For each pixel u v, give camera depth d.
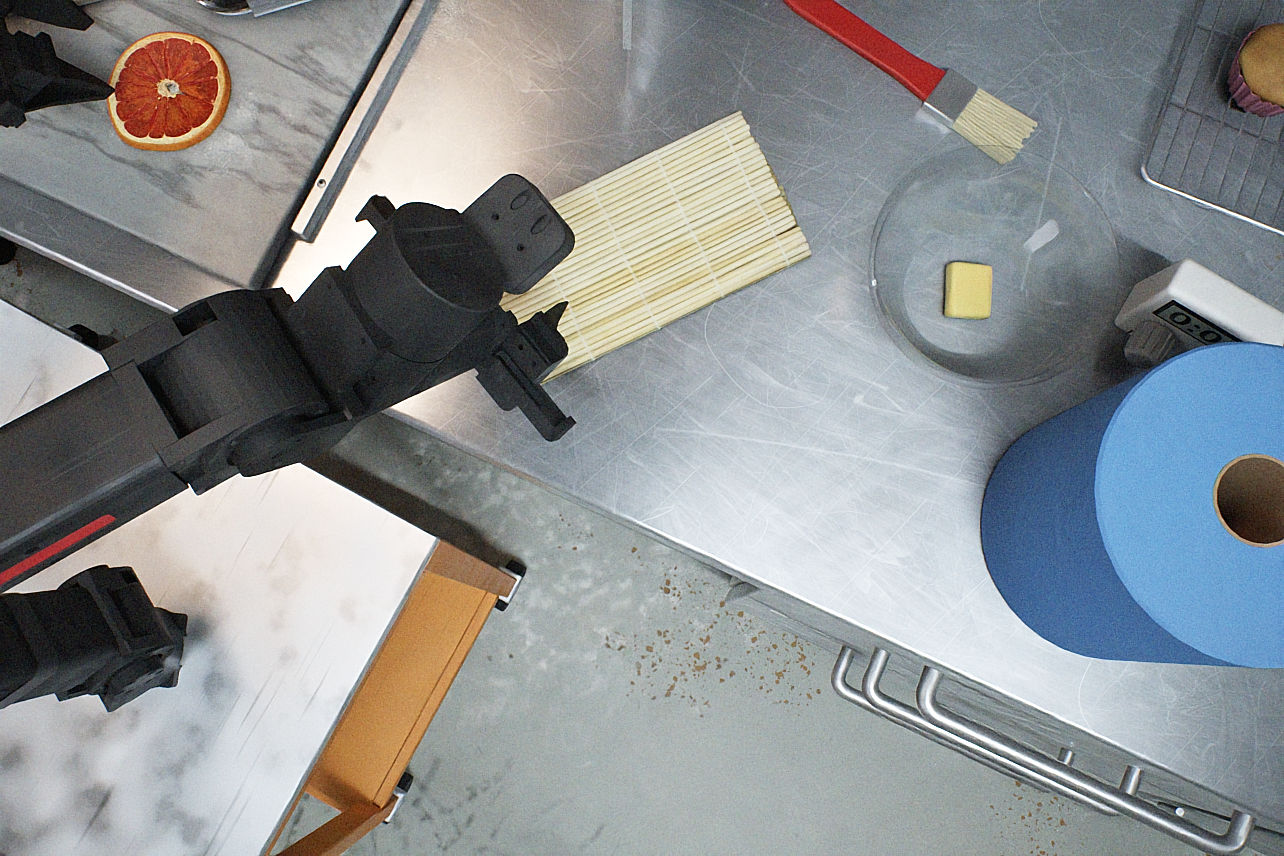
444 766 1.647
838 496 0.814
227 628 0.885
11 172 0.831
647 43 0.875
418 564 0.894
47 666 0.667
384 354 0.538
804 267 0.844
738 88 0.869
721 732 1.657
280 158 0.834
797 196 0.854
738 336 0.835
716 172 0.846
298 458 0.542
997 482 0.791
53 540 0.487
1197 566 0.606
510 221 0.586
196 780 0.865
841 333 0.835
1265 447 0.617
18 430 0.485
